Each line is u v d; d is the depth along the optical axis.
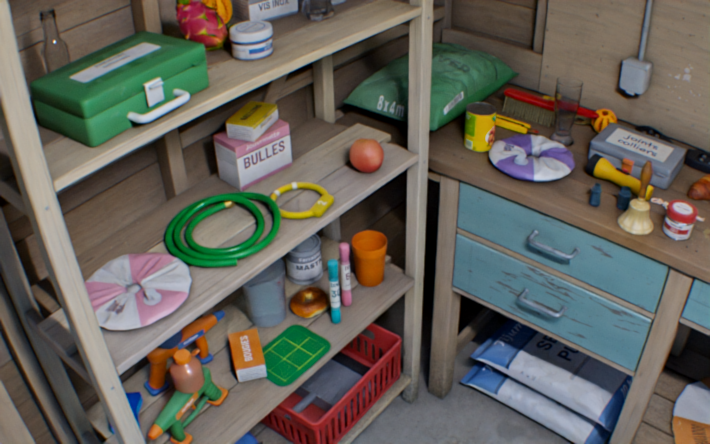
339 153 1.601
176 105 0.965
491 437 2.067
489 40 1.986
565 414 2.015
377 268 1.777
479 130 1.652
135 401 1.470
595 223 1.456
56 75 0.948
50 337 1.129
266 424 1.931
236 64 1.129
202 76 1.033
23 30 1.051
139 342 1.121
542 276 1.648
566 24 1.795
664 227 1.422
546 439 2.055
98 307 1.162
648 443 1.799
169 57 0.971
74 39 1.151
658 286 1.444
